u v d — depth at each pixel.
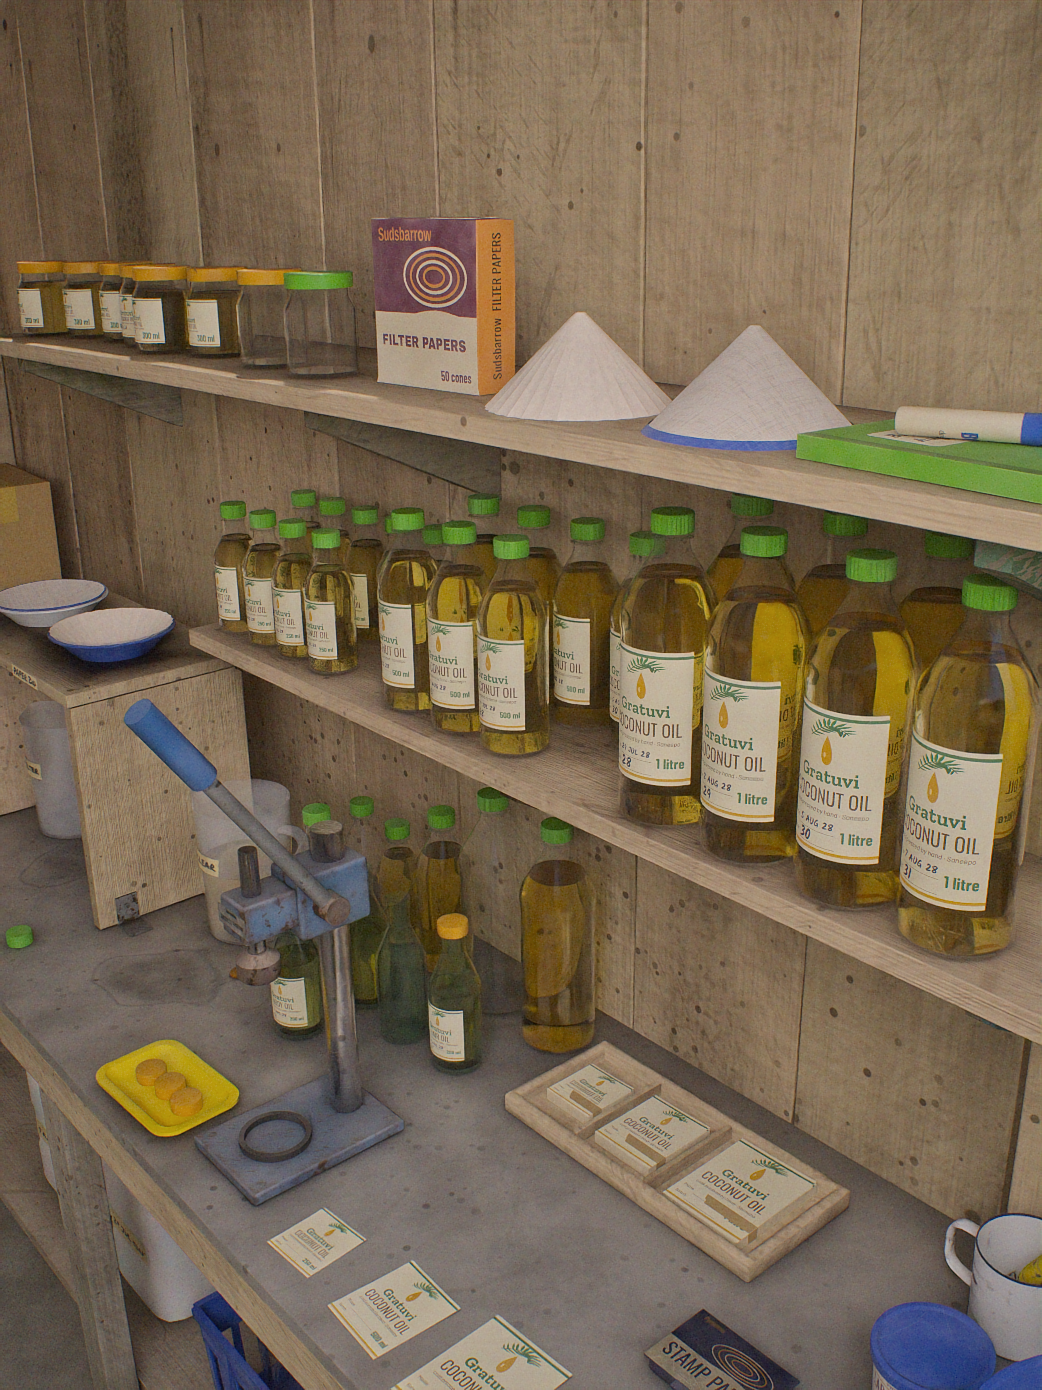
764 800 1.106
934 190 1.072
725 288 1.256
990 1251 1.194
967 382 1.091
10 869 2.031
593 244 1.370
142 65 1.976
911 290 1.109
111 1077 1.527
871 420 1.104
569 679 1.407
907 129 1.076
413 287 1.297
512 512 1.567
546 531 1.530
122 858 1.848
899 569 1.184
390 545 1.774
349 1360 1.156
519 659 1.321
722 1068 1.516
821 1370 1.138
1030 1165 1.223
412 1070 1.550
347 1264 1.264
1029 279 1.030
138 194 2.075
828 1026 1.377
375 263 1.332
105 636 1.948
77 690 1.748
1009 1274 1.164
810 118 1.143
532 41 1.367
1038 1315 1.116
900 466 0.877
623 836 1.208
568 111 1.352
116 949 1.809
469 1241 1.291
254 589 1.677
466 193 1.498
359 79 1.596
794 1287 1.228
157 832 1.874
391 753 1.891
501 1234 1.300
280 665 1.638
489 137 1.449
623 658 1.174
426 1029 1.627
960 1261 1.253
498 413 1.156
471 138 1.471
